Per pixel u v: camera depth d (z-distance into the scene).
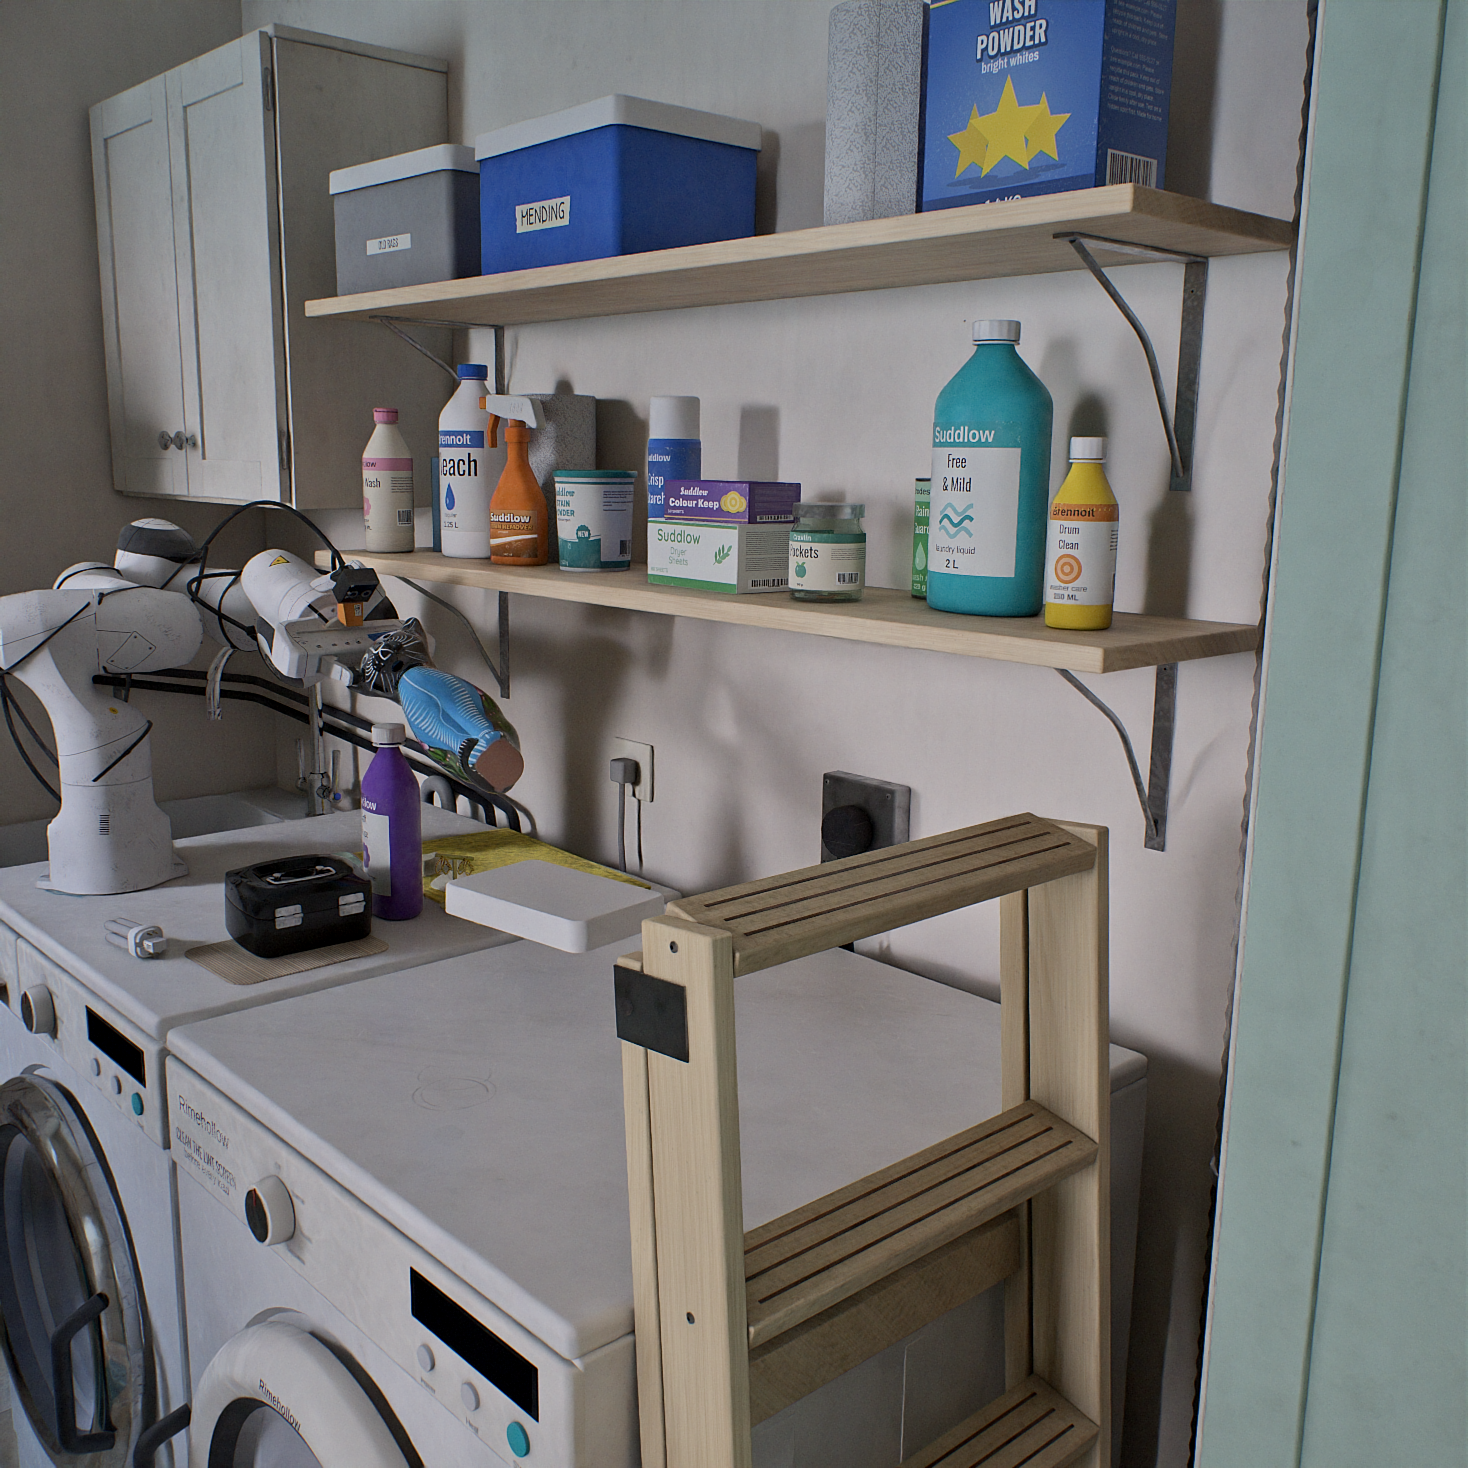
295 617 1.812
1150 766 1.468
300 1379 1.211
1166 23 1.260
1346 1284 0.833
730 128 1.684
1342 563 0.778
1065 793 1.554
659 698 2.044
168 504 2.764
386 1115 1.267
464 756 1.634
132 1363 1.603
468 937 1.735
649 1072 0.944
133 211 2.469
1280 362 1.206
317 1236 1.231
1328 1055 0.817
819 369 1.744
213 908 1.829
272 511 2.871
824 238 1.353
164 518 2.763
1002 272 1.492
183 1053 1.419
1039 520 1.388
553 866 1.608
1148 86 1.258
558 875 1.574
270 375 2.151
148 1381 1.666
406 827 1.770
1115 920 1.526
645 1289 0.979
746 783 1.930
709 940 0.884
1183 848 1.456
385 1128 1.243
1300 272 0.796
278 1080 1.334
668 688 2.026
